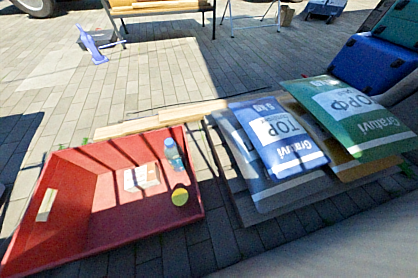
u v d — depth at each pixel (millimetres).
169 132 553
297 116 652
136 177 584
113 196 605
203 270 470
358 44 989
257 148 459
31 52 1452
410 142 454
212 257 490
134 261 483
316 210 580
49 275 462
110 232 528
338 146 540
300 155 437
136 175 589
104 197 602
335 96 531
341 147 537
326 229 505
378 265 228
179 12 1389
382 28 898
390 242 281
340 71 1131
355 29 1904
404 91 681
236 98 911
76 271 468
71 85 1104
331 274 246
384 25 895
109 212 568
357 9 2547
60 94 1036
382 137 441
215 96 1027
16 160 712
